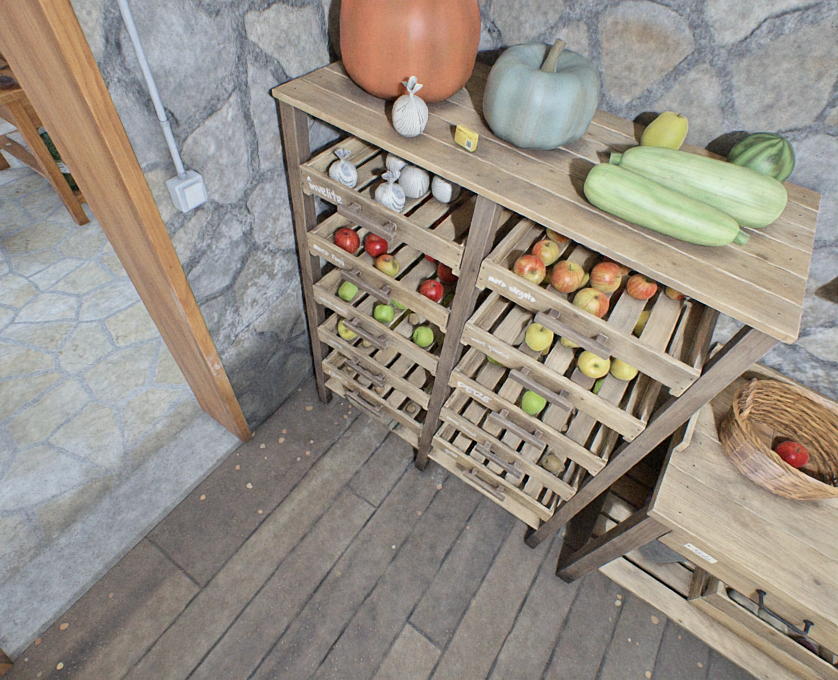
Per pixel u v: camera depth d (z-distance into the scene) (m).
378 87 1.022
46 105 0.956
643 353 0.925
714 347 1.403
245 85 1.121
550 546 1.864
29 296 2.352
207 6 0.950
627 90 1.134
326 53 1.284
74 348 2.193
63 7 0.750
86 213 2.774
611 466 1.220
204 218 1.219
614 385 1.189
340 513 1.857
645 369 0.948
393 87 1.008
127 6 0.809
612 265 1.033
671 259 0.823
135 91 0.918
